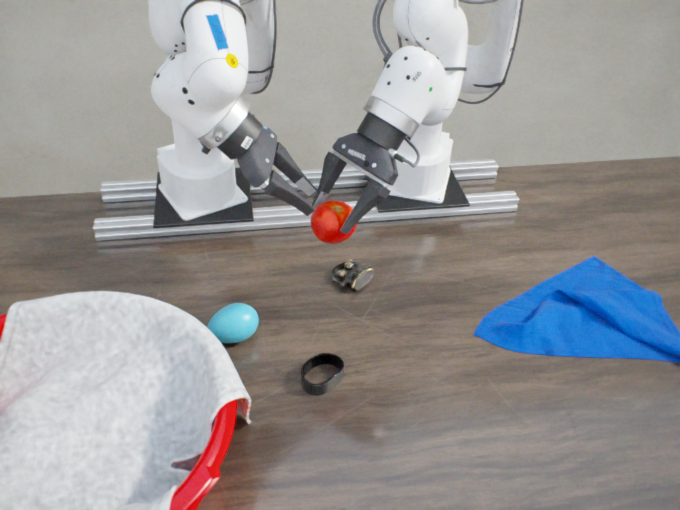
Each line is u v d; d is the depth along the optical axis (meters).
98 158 2.115
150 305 0.894
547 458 0.898
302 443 0.904
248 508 0.829
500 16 1.028
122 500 0.758
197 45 0.756
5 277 1.138
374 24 0.926
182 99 0.786
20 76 1.917
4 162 2.077
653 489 0.868
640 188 1.413
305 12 1.922
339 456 0.891
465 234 1.272
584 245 1.257
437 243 1.248
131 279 1.144
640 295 1.131
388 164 0.883
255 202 1.330
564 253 1.237
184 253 1.202
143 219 1.228
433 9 0.875
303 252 1.215
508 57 1.105
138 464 0.794
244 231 1.257
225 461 0.879
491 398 0.973
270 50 1.078
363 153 0.905
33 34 1.850
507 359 1.032
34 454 0.755
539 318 1.075
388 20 1.972
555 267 1.205
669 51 2.175
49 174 2.125
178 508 0.679
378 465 0.882
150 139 2.100
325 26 1.956
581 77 2.187
